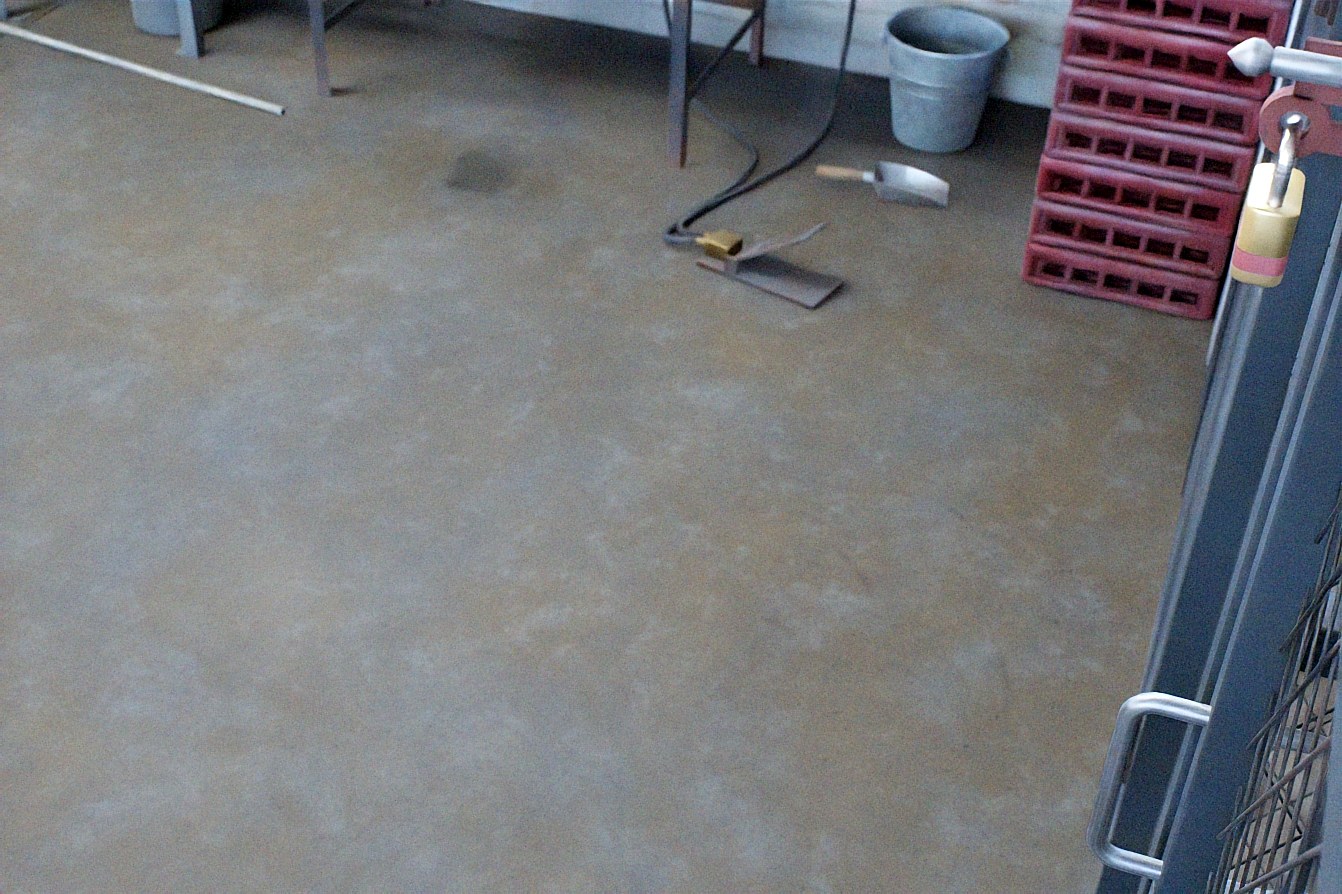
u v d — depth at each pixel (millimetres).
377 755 2585
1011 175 4080
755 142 4169
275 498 3052
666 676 2736
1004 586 2930
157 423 3213
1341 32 1577
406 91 4326
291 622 2805
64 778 2528
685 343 3478
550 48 4551
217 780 2536
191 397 3281
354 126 4170
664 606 2864
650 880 2419
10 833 2444
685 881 2419
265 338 3445
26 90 4271
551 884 2407
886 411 3317
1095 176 3500
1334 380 917
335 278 3628
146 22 4514
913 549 2999
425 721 2643
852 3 4259
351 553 2943
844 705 2698
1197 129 3374
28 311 3495
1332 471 948
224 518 3005
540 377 3369
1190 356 3500
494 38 4589
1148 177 3464
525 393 3325
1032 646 2816
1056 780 2589
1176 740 2118
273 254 3696
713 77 4444
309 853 2436
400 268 3668
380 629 2799
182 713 2639
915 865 2454
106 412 3235
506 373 3376
